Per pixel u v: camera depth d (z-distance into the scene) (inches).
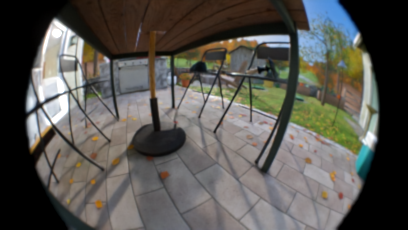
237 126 38.05
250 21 13.36
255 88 148.12
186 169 20.03
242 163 21.52
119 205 9.68
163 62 107.81
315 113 56.36
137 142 23.37
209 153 24.90
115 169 16.51
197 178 18.06
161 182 16.40
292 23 7.81
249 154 24.15
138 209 10.36
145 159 21.29
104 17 7.04
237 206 12.35
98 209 6.78
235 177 18.10
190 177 18.20
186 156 23.65
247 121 42.13
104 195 10.00
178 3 9.46
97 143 22.48
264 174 17.86
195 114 47.71
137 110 50.46
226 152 25.22
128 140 26.92
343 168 8.64
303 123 40.05
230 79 133.51
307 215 5.93
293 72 11.45
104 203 8.56
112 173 15.29
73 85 52.85
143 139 24.29
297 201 9.76
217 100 70.93
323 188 8.76
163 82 115.72
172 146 24.36
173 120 41.30
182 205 12.67
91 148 19.72
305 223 4.70
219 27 18.31
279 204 10.77
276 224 7.49
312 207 6.73
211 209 12.20
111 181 13.45
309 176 13.68
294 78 11.56
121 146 23.92
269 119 44.35
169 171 19.13
